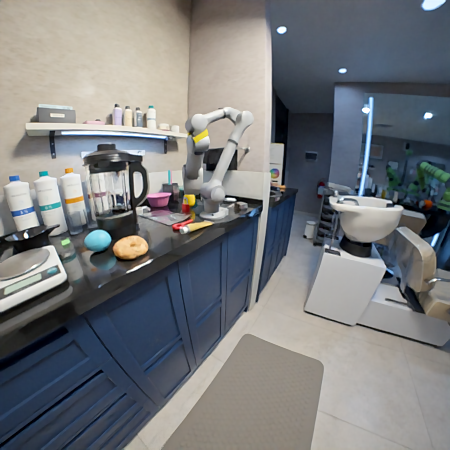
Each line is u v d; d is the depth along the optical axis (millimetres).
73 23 342
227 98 853
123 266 333
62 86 420
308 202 3878
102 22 417
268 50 655
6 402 121
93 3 354
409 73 1024
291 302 1332
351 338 903
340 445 371
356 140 1836
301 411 538
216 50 766
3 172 345
